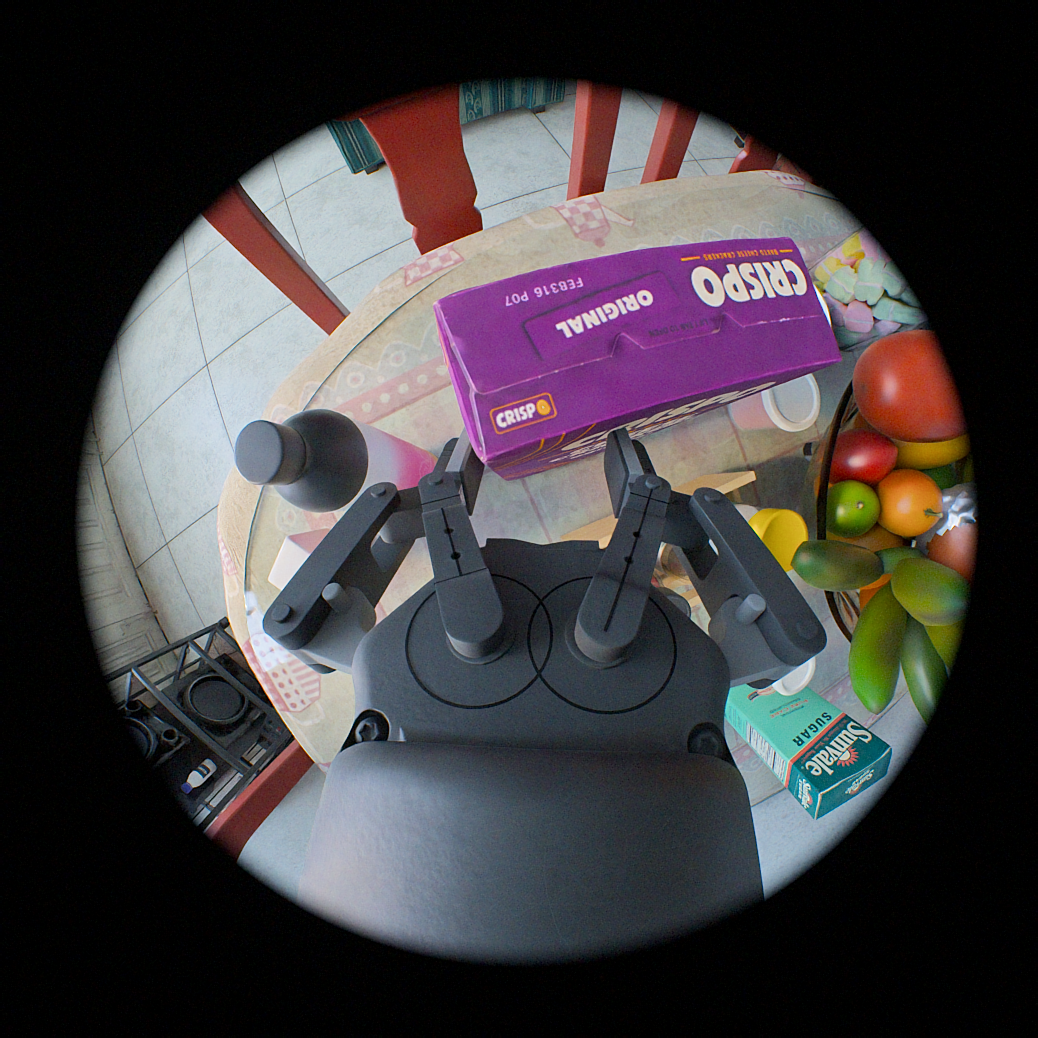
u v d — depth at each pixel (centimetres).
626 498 11.1
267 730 93.5
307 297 30.1
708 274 9.9
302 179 91.3
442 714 5.4
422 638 6.6
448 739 5.0
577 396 10.3
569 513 32.5
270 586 32.5
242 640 32.5
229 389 100.4
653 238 29.6
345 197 93.7
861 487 18.8
